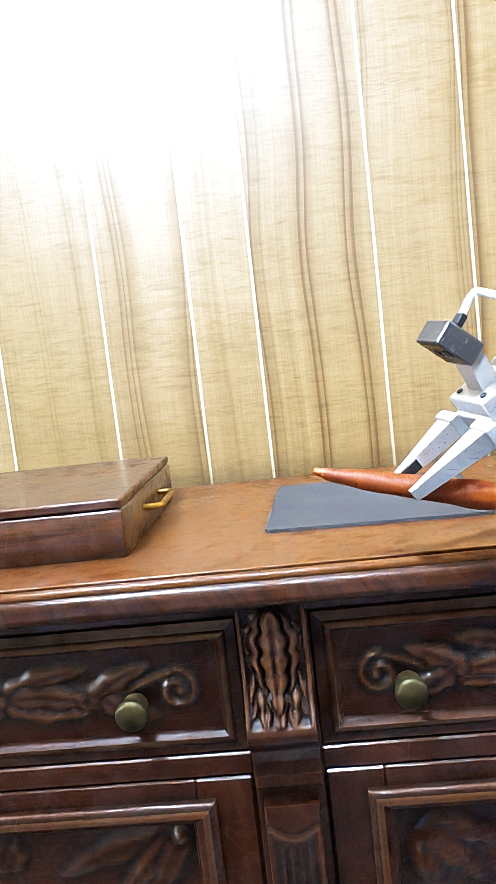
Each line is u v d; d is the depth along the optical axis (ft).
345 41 3.834
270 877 2.679
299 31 3.842
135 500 2.973
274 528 2.876
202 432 4.112
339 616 2.555
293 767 2.574
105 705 2.653
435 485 2.172
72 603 2.437
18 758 2.684
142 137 3.950
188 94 3.911
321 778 2.585
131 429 4.133
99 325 4.078
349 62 3.845
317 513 3.045
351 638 2.585
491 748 2.575
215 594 2.402
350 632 2.583
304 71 3.863
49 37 3.919
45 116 3.967
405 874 2.684
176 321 4.050
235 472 4.126
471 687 2.576
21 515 2.760
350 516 2.929
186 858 2.713
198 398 4.091
